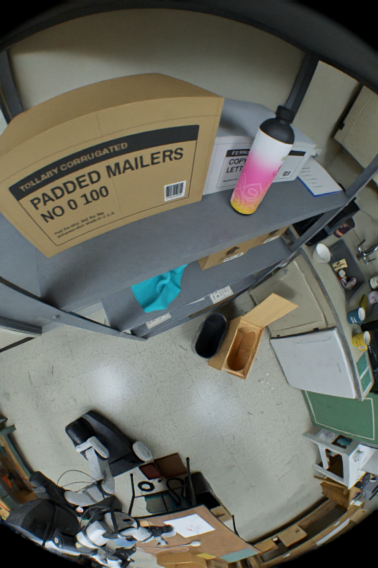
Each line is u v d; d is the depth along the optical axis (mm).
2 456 650
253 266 769
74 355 1431
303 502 745
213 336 1536
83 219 246
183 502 927
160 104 138
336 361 813
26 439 997
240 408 1369
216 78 298
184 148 209
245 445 1226
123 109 129
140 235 300
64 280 264
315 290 928
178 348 1535
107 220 274
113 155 177
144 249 291
